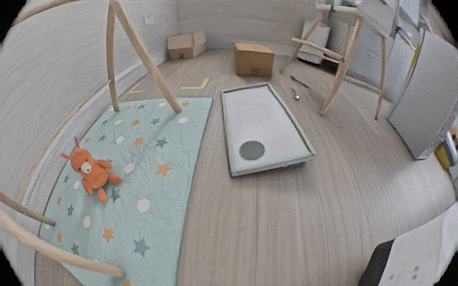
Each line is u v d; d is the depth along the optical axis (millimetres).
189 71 880
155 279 173
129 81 759
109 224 233
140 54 328
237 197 324
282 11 1029
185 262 219
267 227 275
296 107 595
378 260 117
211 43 1415
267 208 305
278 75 867
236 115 499
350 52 370
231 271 211
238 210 303
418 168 334
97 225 221
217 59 1093
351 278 151
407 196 253
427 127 254
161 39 1014
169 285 170
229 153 381
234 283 193
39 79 146
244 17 1152
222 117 523
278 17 1097
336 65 1385
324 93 745
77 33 243
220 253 237
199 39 1111
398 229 187
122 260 183
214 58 1120
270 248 243
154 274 180
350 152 421
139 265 186
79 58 326
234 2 1014
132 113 525
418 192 242
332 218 273
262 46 851
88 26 282
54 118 276
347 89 892
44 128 226
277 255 231
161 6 792
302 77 898
